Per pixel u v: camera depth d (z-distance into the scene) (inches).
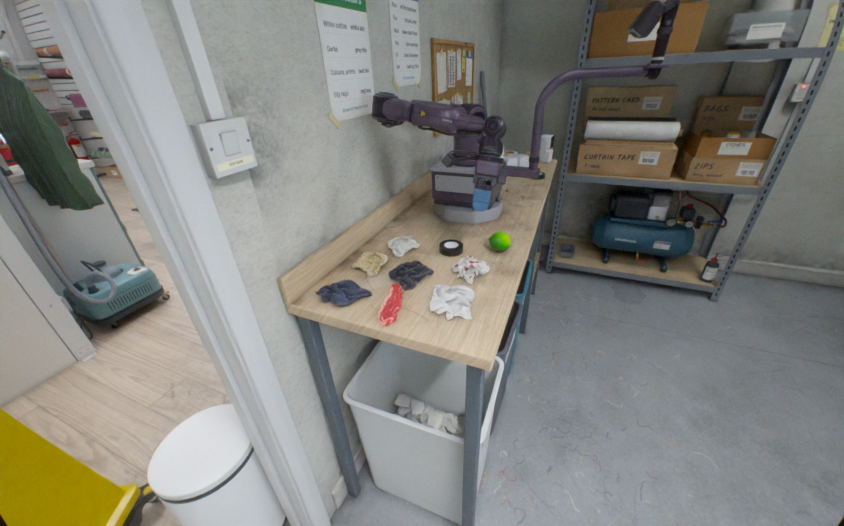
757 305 78.59
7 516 30.26
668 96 76.02
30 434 34.26
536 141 38.51
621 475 47.80
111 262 89.76
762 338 69.53
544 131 93.74
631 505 44.59
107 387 65.59
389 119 34.54
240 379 28.63
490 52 80.14
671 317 76.17
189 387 64.66
